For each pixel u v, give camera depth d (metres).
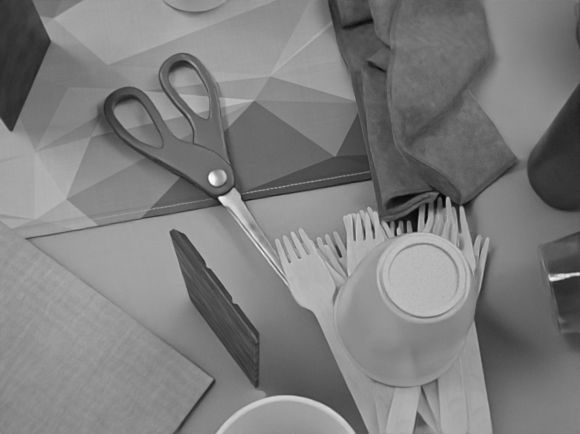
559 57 0.755
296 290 0.680
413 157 0.685
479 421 0.659
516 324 0.701
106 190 0.722
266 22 0.758
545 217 0.722
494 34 0.759
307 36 0.755
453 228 0.691
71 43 0.752
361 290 0.600
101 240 0.714
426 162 0.683
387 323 0.587
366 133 0.733
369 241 0.690
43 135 0.733
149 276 0.708
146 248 0.713
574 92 0.618
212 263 0.711
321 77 0.747
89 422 0.676
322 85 0.745
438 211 0.700
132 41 0.753
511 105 0.744
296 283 0.682
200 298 0.624
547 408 0.686
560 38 0.759
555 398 0.687
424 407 0.663
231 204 0.710
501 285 0.708
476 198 0.725
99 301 0.698
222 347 0.695
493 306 0.704
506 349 0.696
